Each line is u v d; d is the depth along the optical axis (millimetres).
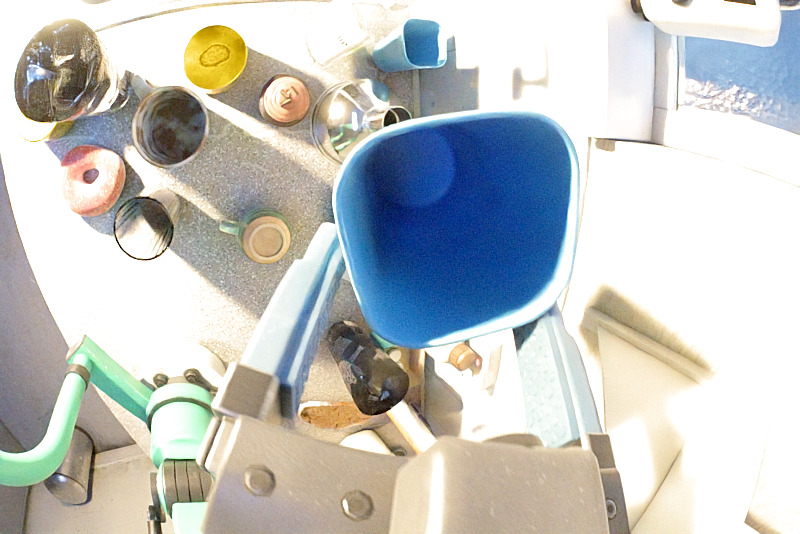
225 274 398
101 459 1014
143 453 1136
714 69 208
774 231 129
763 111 173
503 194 119
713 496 51
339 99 341
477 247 129
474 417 557
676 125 260
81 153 224
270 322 64
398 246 136
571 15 215
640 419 178
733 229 161
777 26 82
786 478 99
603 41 190
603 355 246
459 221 149
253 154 365
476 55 332
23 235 210
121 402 278
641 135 272
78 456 826
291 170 400
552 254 94
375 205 145
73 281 272
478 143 123
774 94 152
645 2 174
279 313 67
